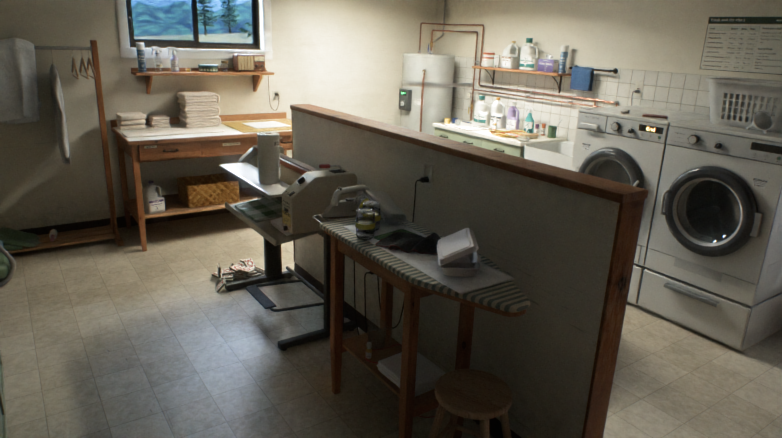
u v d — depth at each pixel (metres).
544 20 5.166
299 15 5.484
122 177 4.900
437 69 5.808
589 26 4.788
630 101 4.574
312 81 5.745
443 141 2.679
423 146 2.687
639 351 3.341
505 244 2.340
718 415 2.779
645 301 3.815
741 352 3.371
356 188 2.776
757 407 2.852
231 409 2.686
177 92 5.039
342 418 2.655
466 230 2.203
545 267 2.177
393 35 6.137
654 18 4.311
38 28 4.338
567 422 2.193
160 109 4.997
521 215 2.244
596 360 2.033
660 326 3.652
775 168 3.050
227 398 2.765
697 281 3.500
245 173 3.420
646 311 3.854
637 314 3.805
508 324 2.392
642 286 3.818
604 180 2.029
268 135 3.112
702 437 2.616
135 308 3.616
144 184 5.088
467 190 2.489
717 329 3.435
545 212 2.139
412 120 5.994
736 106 3.624
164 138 4.389
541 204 2.150
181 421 2.588
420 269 2.130
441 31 5.905
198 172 5.336
